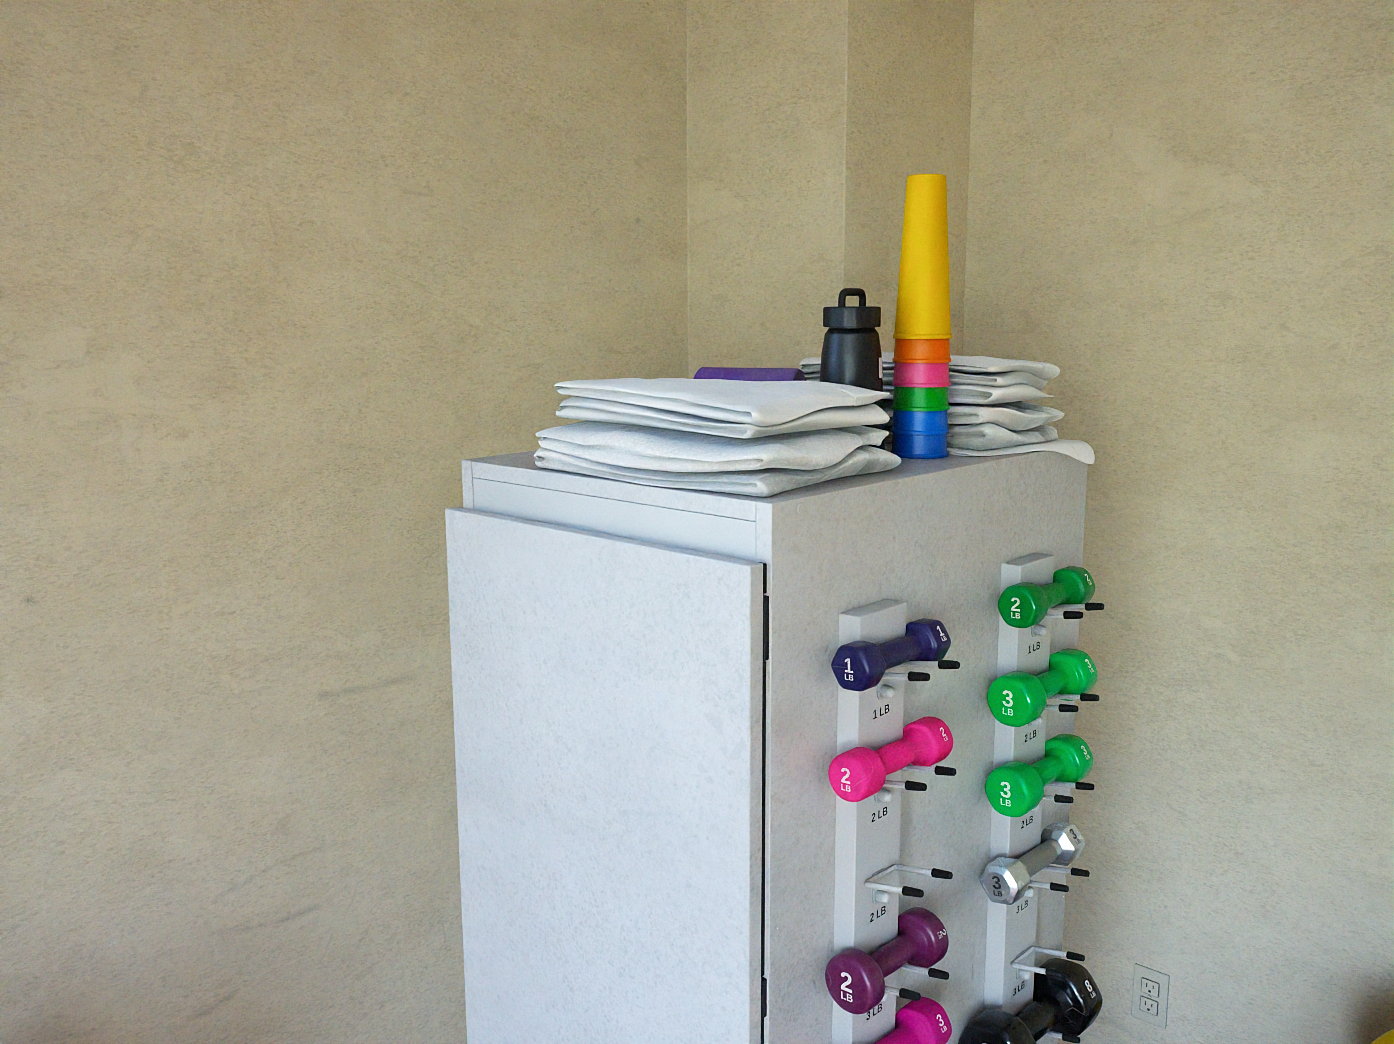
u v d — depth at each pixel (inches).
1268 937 89.75
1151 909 95.69
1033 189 94.40
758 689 44.80
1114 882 97.52
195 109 68.49
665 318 96.69
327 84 73.96
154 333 68.34
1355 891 85.20
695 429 47.89
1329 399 82.14
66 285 64.76
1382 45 77.33
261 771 76.22
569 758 52.05
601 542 48.84
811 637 46.61
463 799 57.87
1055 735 62.42
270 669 75.84
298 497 75.82
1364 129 78.62
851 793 46.59
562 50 86.31
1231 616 88.48
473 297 83.39
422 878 86.12
